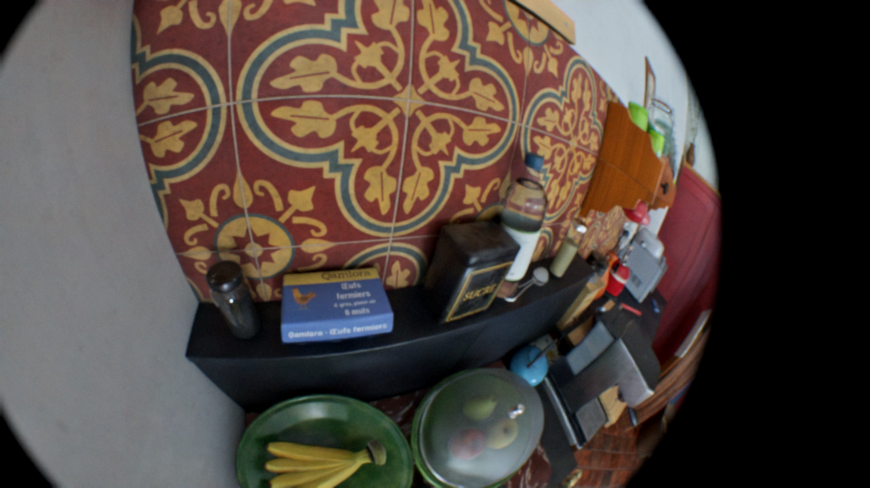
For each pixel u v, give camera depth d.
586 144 0.306
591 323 0.483
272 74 0.211
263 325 0.352
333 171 0.287
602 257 0.536
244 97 0.220
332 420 0.353
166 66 0.175
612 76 0.207
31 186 0.063
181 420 0.216
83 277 0.124
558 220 0.418
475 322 0.353
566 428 0.307
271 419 0.333
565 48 0.189
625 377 0.178
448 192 0.329
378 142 0.274
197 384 0.300
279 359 0.307
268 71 0.208
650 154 0.161
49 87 0.055
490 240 0.301
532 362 0.440
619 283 0.554
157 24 0.138
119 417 0.111
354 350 0.323
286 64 0.207
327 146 0.268
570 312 0.524
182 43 0.165
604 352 0.278
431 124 0.268
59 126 0.082
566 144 0.302
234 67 0.198
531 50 0.202
